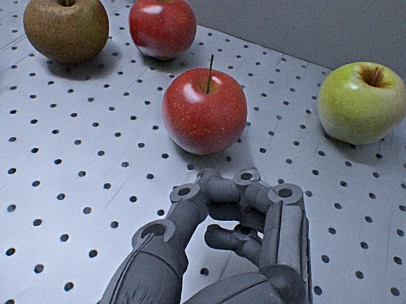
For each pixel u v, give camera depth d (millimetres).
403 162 316
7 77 347
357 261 248
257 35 418
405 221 274
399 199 288
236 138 277
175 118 263
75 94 339
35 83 345
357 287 236
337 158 312
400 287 238
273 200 163
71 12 318
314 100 364
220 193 188
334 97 285
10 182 267
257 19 404
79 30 324
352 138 299
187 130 260
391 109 269
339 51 385
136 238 160
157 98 345
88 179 275
